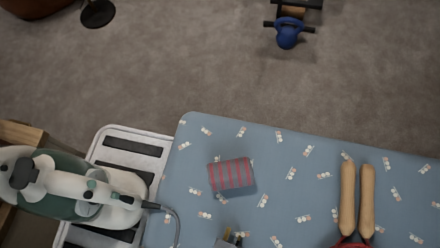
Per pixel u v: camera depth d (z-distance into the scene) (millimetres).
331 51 1670
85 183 377
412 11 1732
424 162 528
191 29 1817
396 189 514
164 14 1881
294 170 543
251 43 1739
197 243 510
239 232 511
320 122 1516
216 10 1856
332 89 1581
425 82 1549
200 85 1663
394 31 1687
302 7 1560
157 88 1679
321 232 499
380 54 1637
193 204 536
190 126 595
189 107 1616
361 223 477
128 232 540
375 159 538
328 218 507
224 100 1613
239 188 539
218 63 1707
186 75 1696
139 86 1694
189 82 1676
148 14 1893
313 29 1703
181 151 576
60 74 1777
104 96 1689
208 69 1698
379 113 1507
